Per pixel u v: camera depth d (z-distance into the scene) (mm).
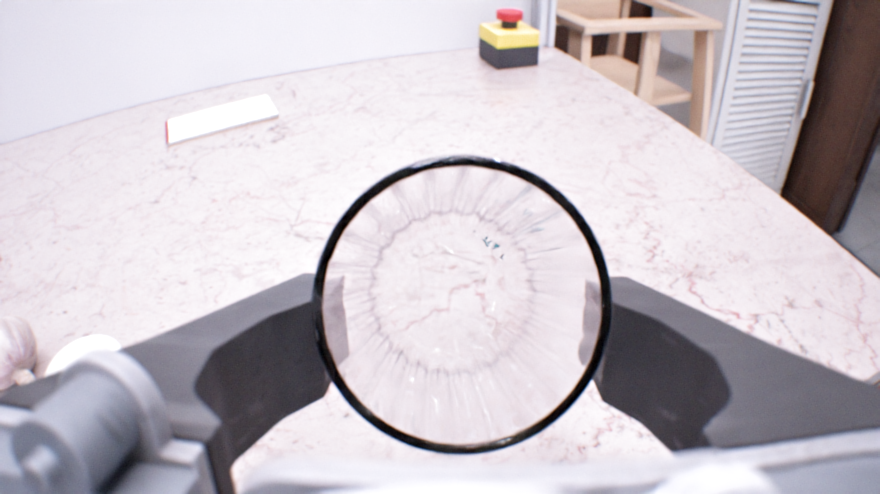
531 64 769
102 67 659
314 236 443
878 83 1236
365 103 664
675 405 100
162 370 84
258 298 121
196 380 82
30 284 394
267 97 681
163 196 502
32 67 613
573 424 295
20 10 565
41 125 664
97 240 445
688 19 1066
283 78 754
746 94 1355
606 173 520
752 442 61
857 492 51
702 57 1146
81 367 59
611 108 651
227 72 737
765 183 1616
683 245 426
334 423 299
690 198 484
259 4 696
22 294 384
